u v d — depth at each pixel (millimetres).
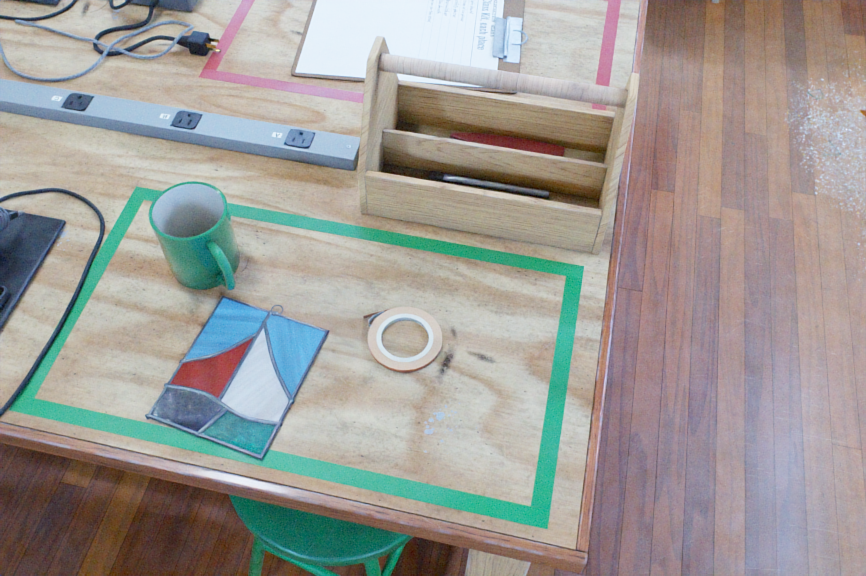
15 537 1573
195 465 829
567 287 951
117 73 1166
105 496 1620
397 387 877
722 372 1778
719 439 1687
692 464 1656
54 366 892
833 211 2039
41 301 941
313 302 940
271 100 1134
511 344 907
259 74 1165
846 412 1722
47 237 984
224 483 817
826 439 1687
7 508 1606
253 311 928
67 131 1100
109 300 942
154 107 1094
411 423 852
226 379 878
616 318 1858
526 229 971
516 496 807
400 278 959
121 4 1211
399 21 1227
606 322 924
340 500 805
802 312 1867
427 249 983
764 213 2036
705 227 2010
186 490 1626
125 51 1179
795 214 2034
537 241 983
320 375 885
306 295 945
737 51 2390
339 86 1150
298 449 836
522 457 830
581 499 808
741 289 1904
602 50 1193
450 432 846
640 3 1258
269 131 1068
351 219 1011
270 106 1127
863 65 2354
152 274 963
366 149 945
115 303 939
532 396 870
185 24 1222
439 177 1035
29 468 1654
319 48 1191
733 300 1886
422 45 1195
